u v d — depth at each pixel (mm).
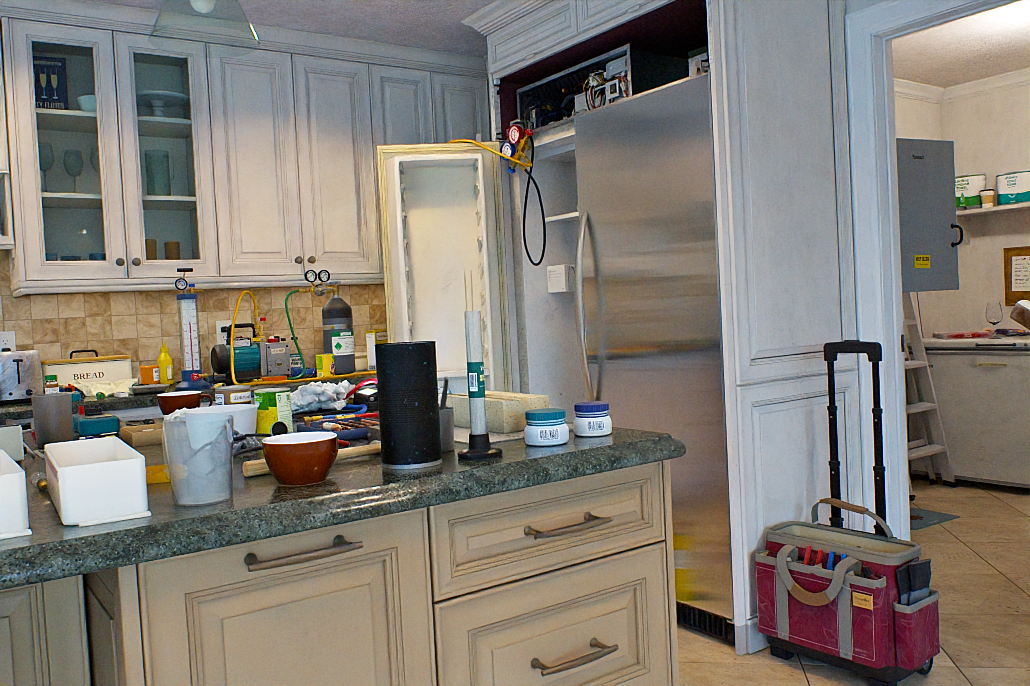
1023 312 4700
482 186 3555
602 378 3239
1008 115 5203
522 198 3715
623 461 1482
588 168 3230
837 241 3062
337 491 1221
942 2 2794
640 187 3009
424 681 1300
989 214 5334
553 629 1442
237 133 3661
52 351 3561
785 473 2877
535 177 3755
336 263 3917
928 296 5450
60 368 3409
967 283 5474
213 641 1125
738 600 2760
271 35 3713
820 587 2530
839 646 2488
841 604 2475
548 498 1429
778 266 2858
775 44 2853
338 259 3927
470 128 4329
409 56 4099
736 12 2757
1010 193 5067
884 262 3054
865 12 3012
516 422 1703
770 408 2845
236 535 1103
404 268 3534
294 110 3812
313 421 1964
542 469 1391
